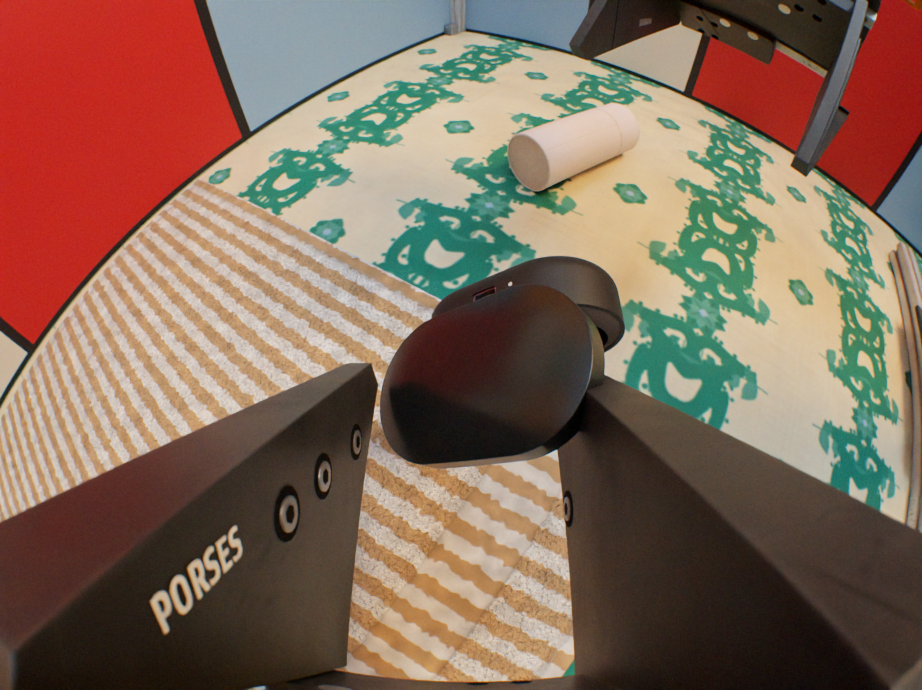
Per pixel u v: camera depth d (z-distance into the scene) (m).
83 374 0.218
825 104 0.068
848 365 0.224
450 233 0.284
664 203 0.308
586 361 0.072
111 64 0.188
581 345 0.073
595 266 0.100
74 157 0.205
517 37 0.518
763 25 0.100
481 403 0.081
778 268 0.274
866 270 0.282
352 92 0.420
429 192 0.309
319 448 0.062
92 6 0.134
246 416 0.054
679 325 0.244
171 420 0.204
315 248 0.274
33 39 0.103
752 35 0.111
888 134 0.255
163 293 0.257
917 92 0.179
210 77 0.289
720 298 0.256
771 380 0.221
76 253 0.250
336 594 0.062
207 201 0.313
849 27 0.053
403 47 0.492
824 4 0.060
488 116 0.377
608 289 0.098
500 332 0.085
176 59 0.244
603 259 0.272
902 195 0.288
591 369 0.071
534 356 0.077
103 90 0.197
